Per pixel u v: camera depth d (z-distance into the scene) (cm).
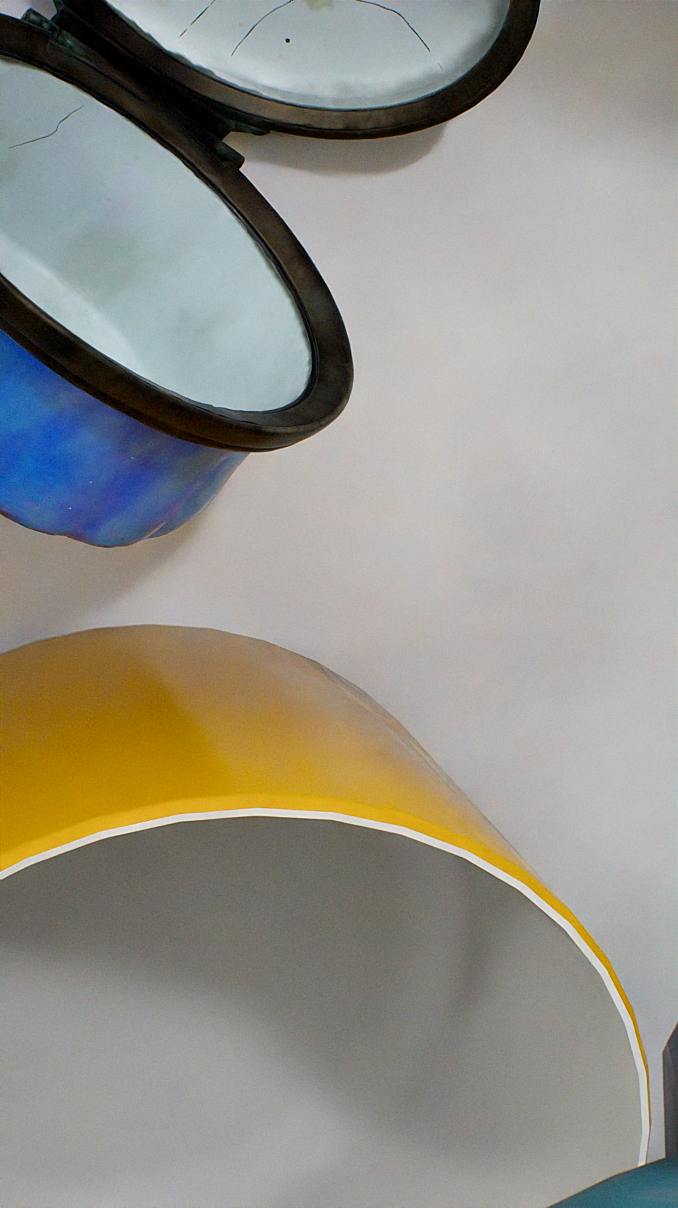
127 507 20.4
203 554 23.8
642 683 25.4
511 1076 24.6
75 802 20.3
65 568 23.5
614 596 24.9
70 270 22.2
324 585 24.2
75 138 21.3
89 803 20.2
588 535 24.6
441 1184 25.0
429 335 23.4
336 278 22.9
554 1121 23.8
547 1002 23.7
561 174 23.0
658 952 26.8
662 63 22.8
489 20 21.5
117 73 21.3
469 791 25.5
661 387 24.1
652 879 26.4
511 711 25.2
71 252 22.1
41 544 23.3
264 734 21.4
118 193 21.6
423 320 23.3
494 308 23.4
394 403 23.6
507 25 21.3
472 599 24.6
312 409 20.5
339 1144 26.1
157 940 25.0
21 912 24.5
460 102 21.7
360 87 22.0
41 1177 25.8
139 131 21.2
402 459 23.8
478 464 24.0
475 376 23.6
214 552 23.8
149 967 25.1
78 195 21.6
